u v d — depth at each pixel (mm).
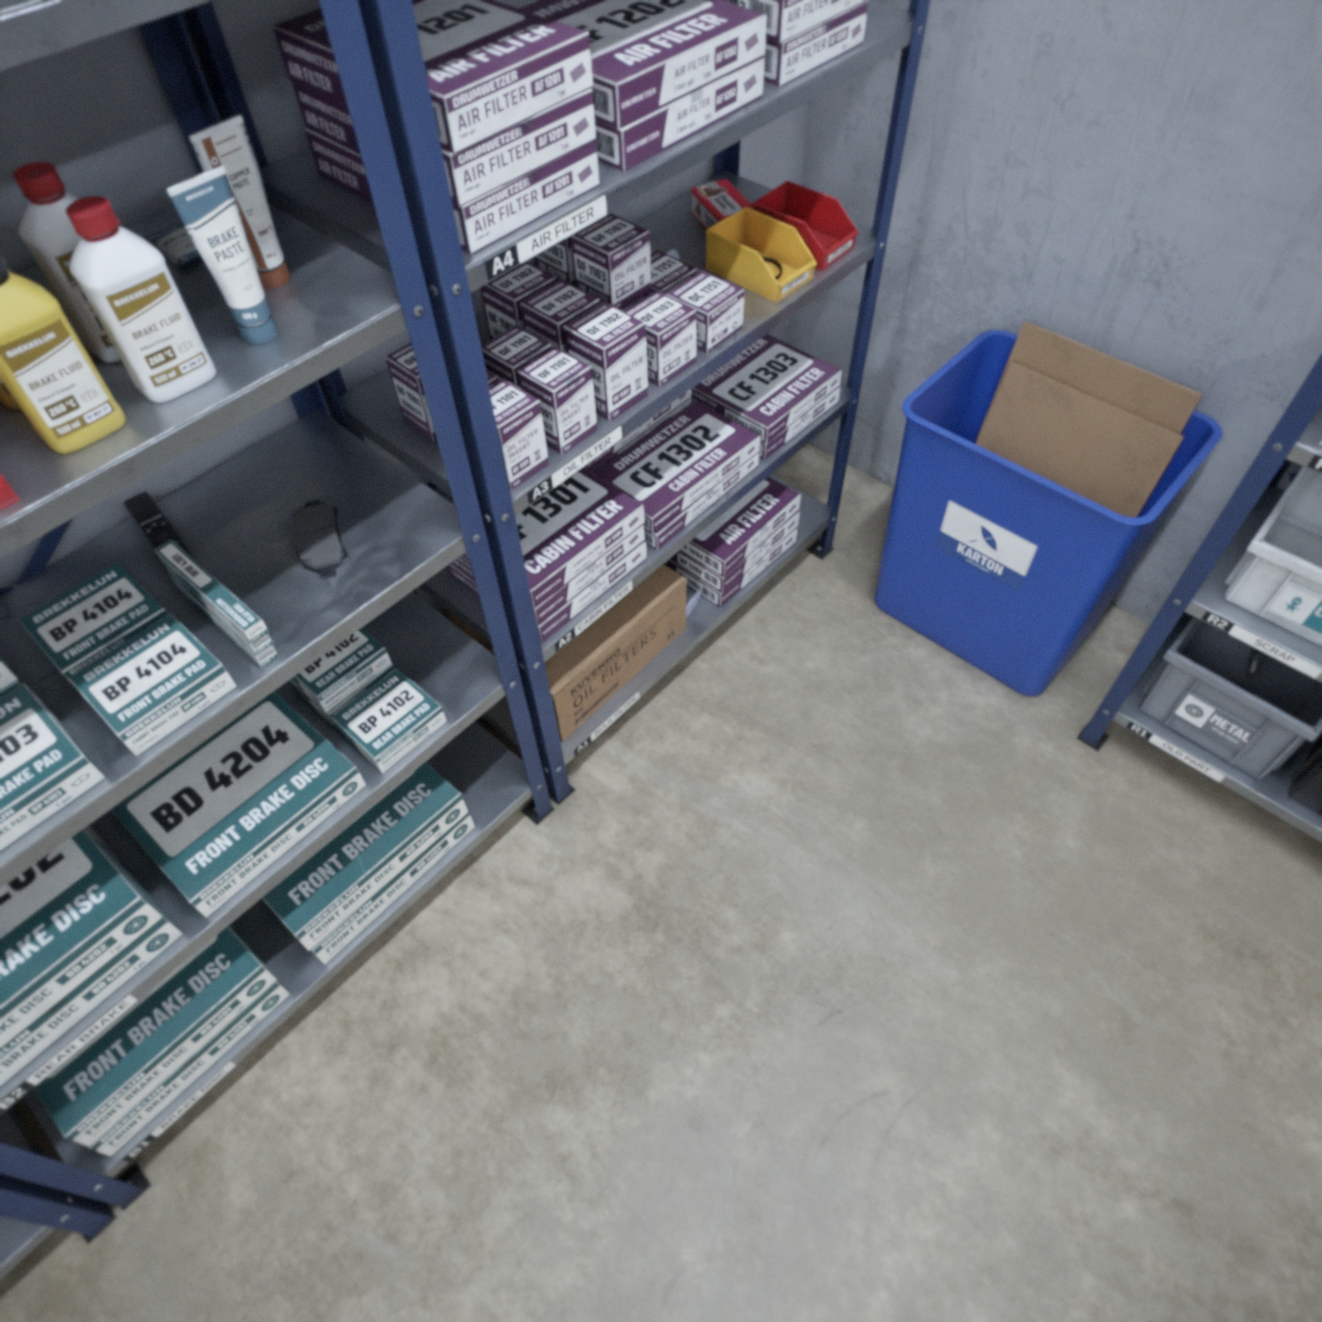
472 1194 1575
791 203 1771
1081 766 2046
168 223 1138
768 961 1802
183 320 891
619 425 1452
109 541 1318
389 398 1499
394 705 1518
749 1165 1592
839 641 2269
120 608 1178
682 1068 1688
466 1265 1514
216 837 1367
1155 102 1604
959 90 1814
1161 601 2215
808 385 1940
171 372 909
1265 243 1621
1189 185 1646
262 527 1328
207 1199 1579
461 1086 1678
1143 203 1714
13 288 782
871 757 2071
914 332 2227
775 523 2138
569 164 1117
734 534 2087
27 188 843
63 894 1234
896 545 2128
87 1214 1501
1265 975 1766
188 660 1125
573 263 1459
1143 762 2049
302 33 1053
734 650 2260
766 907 1868
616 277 1426
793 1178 1579
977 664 2198
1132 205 1729
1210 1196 1550
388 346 1548
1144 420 1882
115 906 1223
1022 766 2049
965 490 1880
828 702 2162
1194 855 1915
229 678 1142
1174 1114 1626
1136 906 1852
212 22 1093
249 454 1424
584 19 1232
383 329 1024
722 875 1911
